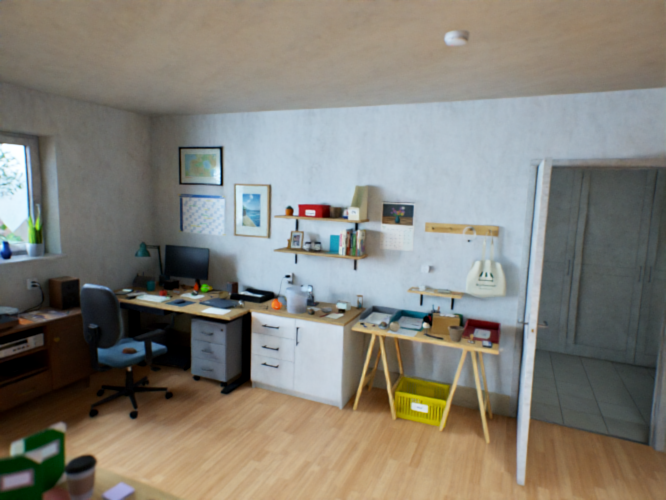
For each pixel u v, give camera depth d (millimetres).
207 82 3142
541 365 4691
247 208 4381
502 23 1927
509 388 3558
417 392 3706
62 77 3186
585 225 4842
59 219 3917
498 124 3391
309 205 3879
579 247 4879
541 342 5132
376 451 3028
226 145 4417
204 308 3866
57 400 3631
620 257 4744
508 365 3542
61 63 2818
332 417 3458
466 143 3497
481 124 3439
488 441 3174
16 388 3259
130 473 2738
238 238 4475
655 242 4604
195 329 3958
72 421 3318
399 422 3417
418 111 3622
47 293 3872
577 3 1725
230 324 3879
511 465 2935
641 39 2099
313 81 3004
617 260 4758
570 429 3422
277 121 4157
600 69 2578
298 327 3648
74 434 3149
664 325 3141
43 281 3832
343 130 3901
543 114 3264
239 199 4409
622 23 1913
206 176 4543
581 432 3387
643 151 3049
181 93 3542
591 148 3166
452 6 1766
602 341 4893
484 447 3127
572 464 2979
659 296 4646
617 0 1698
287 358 3723
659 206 4560
